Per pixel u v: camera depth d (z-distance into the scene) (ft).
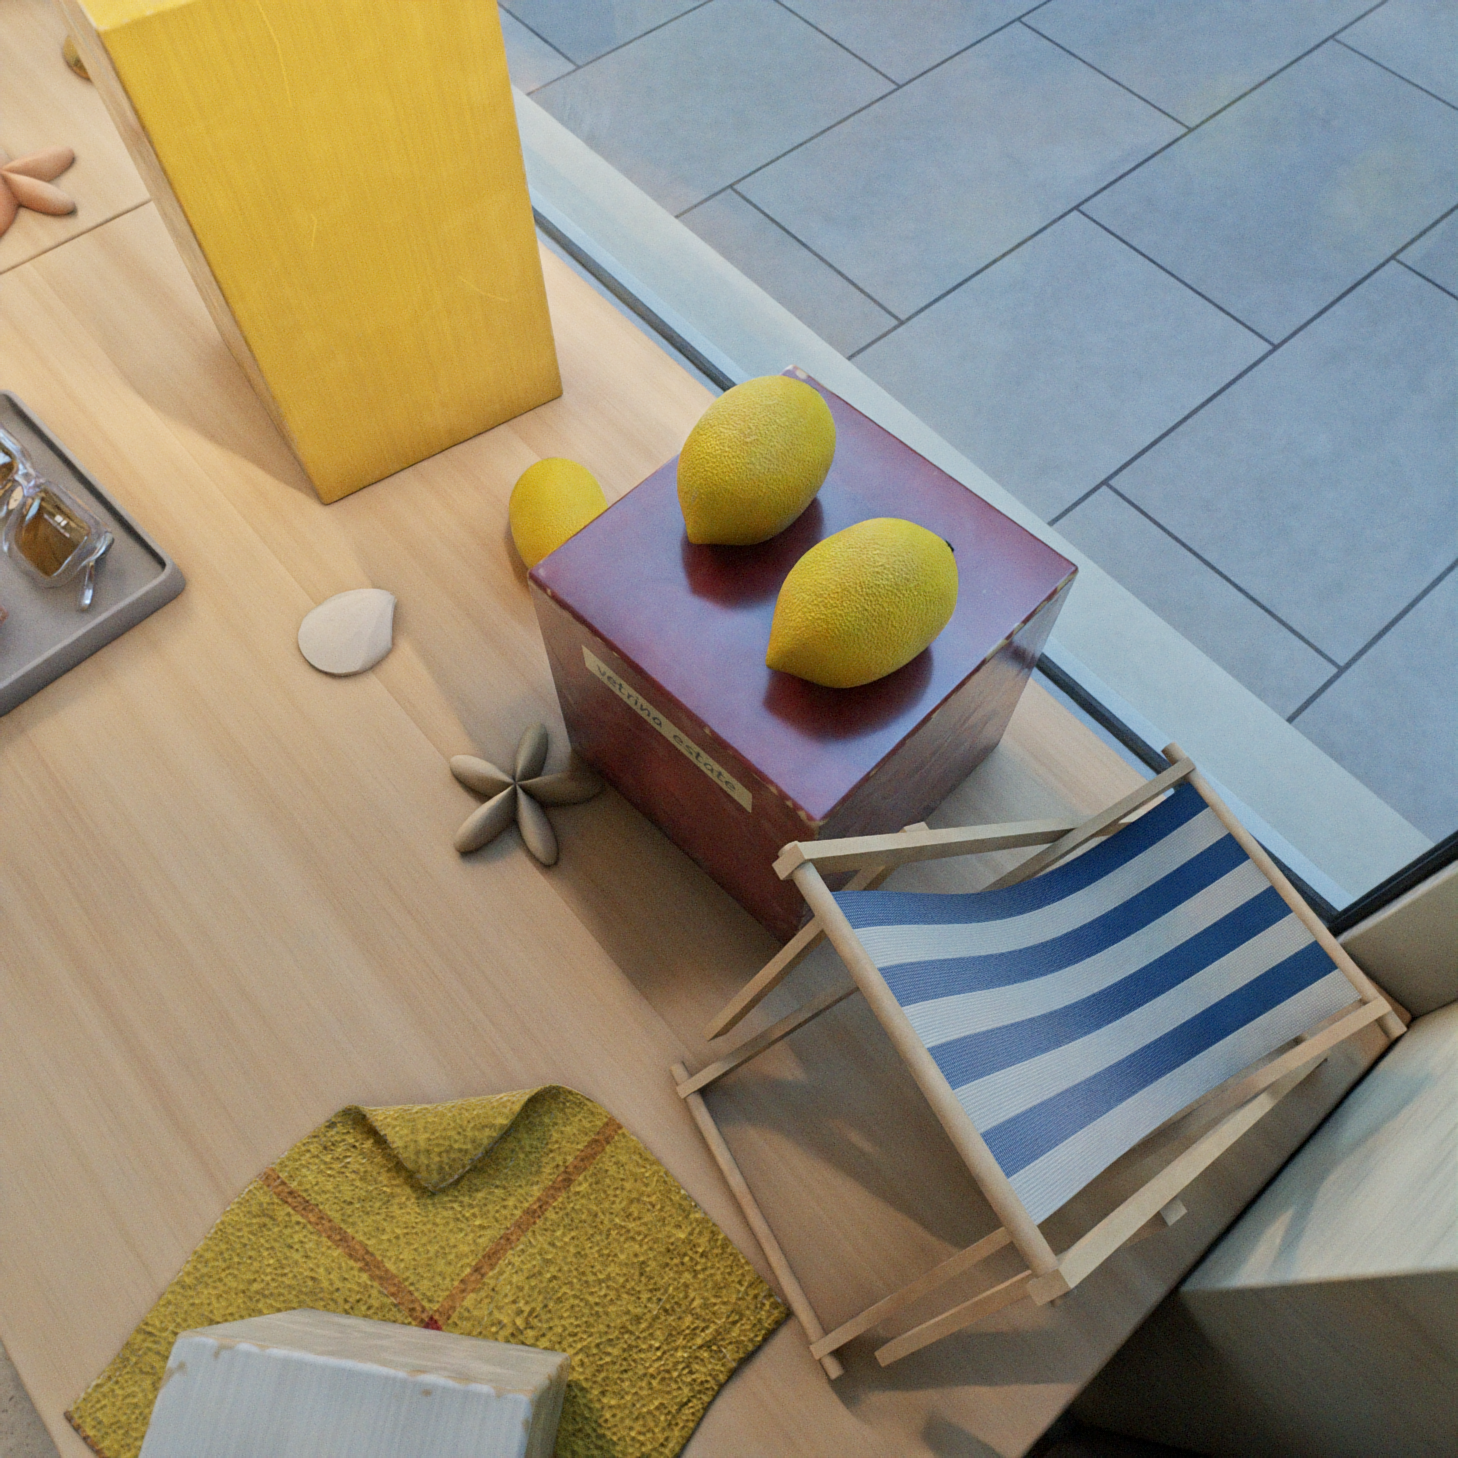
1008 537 1.679
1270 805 2.458
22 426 2.466
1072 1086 1.409
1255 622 4.413
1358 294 5.200
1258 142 5.662
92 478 2.336
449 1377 1.258
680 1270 1.743
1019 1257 1.760
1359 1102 1.805
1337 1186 1.551
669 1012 1.924
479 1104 1.811
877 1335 1.712
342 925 1.988
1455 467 4.758
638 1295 1.730
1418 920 1.795
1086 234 5.364
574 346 2.594
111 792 2.097
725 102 5.774
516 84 5.827
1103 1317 1.724
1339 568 4.528
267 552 2.337
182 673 2.210
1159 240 5.349
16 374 2.547
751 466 1.528
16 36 3.082
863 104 5.773
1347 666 4.328
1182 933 1.714
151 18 1.539
